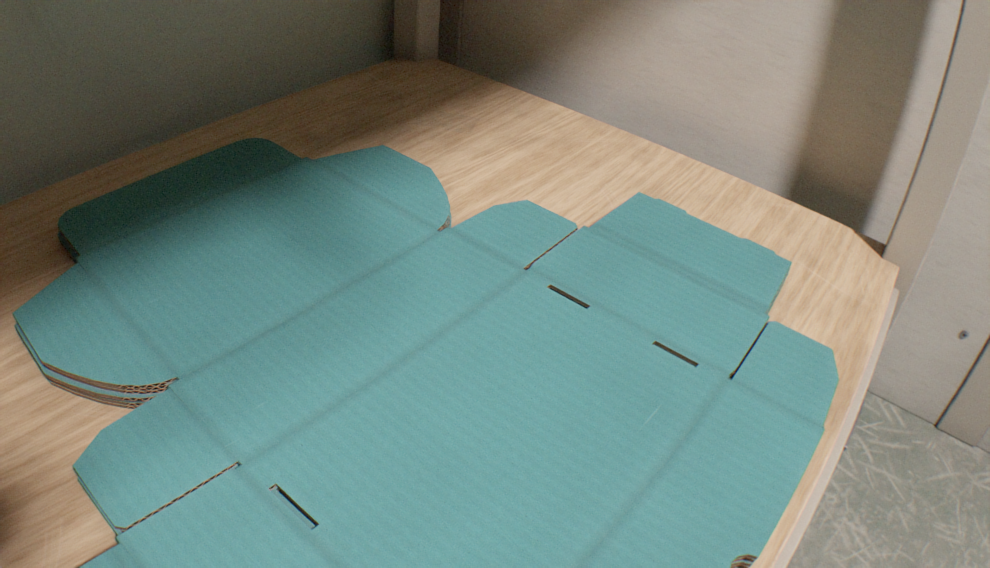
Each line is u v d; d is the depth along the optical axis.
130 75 0.641
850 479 0.522
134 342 0.392
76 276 0.442
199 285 0.442
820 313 0.447
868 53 0.530
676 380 0.373
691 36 0.663
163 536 0.280
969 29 0.390
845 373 0.392
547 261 0.473
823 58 0.566
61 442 0.344
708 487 0.305
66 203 0.558
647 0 0.685
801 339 0.396
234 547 0.279
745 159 0.662
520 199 0.581
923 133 0.510
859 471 0.528
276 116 0.708
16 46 0.544
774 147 0.634
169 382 0.370
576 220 0.555
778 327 0.407
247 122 0.696
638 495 0.305
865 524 0.474
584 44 0.761
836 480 0.524
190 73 0.692
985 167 0.468
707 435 0.335
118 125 0.651
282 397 0.363
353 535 0.289
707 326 0.412
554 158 0.644
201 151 0.642
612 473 0.318
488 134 0.683
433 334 0.410
